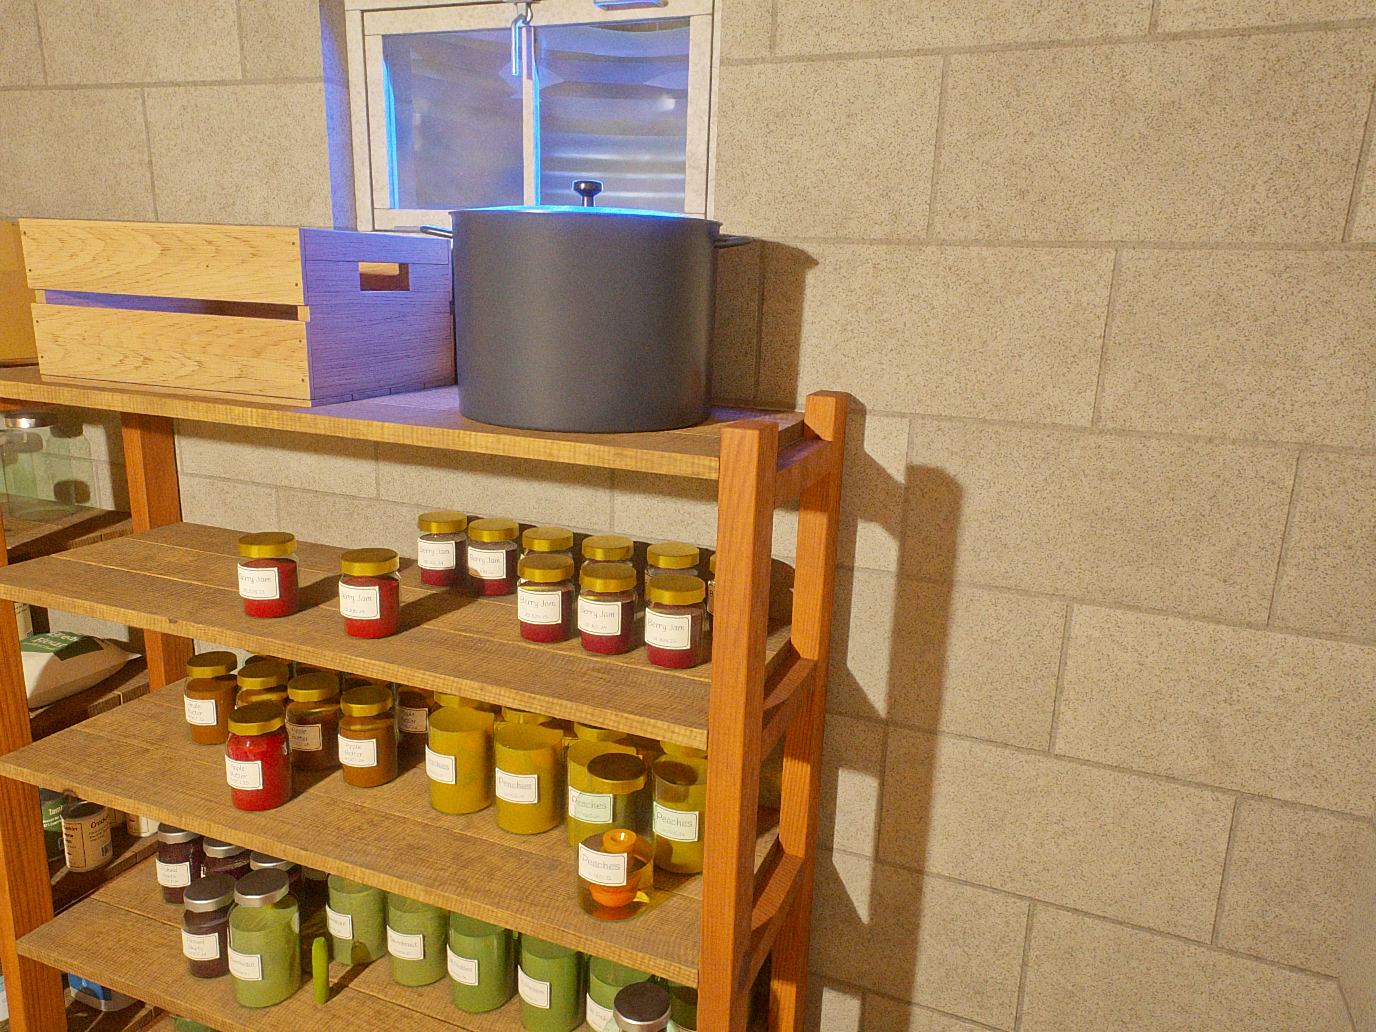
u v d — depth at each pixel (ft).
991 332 3.796
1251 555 3.624
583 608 3.860
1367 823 3.674
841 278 3.967
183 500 5.638
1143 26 3.407
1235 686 3.740
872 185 3.847
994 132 3.646
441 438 3.450
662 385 3.473
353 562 3.897
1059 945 4.221
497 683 3.609
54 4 5.204
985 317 3.792
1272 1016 3.953
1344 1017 3.710
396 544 5.126
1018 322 3.752
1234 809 3.837
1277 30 3.274
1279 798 3.768
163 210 5.232
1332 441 3.456
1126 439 3.697
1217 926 3.956
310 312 3.747
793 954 4.473
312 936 5.140
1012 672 4.046
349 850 4.169
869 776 4.387
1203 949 3.997
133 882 5.548
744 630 3.154
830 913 4.612
